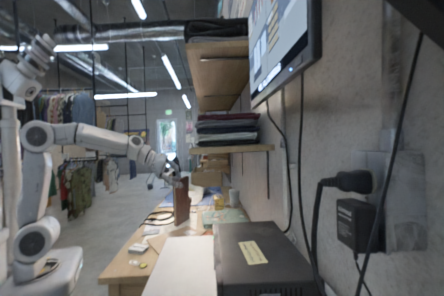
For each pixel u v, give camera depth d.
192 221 1.325
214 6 5.032
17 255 0.705
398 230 0.253
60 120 3.513
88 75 9.238
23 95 0.841
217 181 3.800
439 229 0.240
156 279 0.500
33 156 0.734
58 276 0.739
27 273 0.707
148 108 11.144
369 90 0.328
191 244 0.670
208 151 0.799
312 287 0.379
